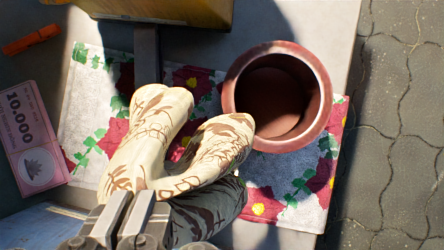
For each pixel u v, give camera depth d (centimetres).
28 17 61.0
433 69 116.6
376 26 116.4
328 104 47.7
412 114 116.7
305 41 61.3
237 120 35.5
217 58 61.2
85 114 60.7
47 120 60.0
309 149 61.0
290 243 61.6
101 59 60.7
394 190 116.8
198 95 60.8
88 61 60.7
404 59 116.5
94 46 60.6
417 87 116.6
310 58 47.6
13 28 61.0
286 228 61.5
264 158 61.0
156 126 24.0
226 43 61.2
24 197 59.5
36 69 61.1
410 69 116.6
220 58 61.2
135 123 26.6
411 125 116.7
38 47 61.1
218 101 60.8
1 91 59.7
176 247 23.5
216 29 57.9
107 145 60.8
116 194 18.1
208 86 60.8
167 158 60.3
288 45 47.6
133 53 61.2
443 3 116.5
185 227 24.9
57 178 59.4
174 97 27.9
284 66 56.2
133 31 61.1
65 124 60.7
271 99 59.9
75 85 60.7
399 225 116.9
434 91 116.7
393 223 116.9
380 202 116.8
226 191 36.0
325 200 61.3
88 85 60.7
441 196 116.9
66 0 59.5
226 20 55.0
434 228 117.0
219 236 61.5
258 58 48.6
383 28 116.4
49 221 50.9
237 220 61.5
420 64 116.6
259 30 61.3
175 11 50.5
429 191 116.9
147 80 55.6
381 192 116.8
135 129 24.9
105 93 60.7
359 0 61.3
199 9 48.7
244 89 59.9
